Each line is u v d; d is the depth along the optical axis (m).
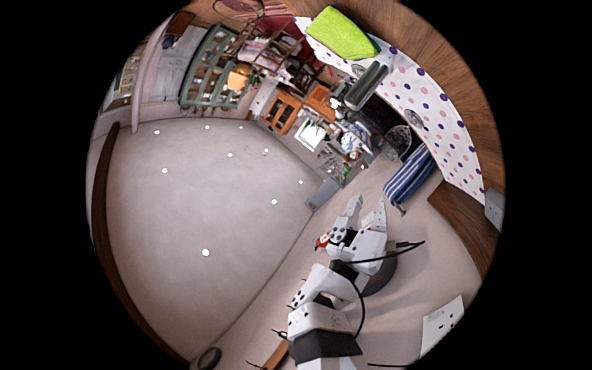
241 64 1.263
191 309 0.392
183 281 0.539
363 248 0.098
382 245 0.089
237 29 0.798
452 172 0.137
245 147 2.682
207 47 0.818
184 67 0.937
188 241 0.833
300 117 3.669
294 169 3.337
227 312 0.580
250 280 0.963
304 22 0.092
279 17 0.461
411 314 0.069
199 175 1.427
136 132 0.721
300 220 2.067
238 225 1.352
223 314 0.543
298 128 3.827
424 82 0.067
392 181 0.482
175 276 0.512
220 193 1.489
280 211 1.949
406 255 0.227
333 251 0.123
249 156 2.521
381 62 0.089
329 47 0.140
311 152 3.917
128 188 0.464
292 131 3.948
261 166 2.524
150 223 0.593
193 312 0.382
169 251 0.618
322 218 1.532
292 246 1.590
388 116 0.489
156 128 1.178
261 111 3.545
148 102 0.749
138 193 0.587
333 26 0.066
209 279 0.727
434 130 0.135
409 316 0.069
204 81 1.491
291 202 2.273
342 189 1.822
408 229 0.290
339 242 0.125
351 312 0.213
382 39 0.054
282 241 1.562
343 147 0.837
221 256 0.971
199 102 1.817
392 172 0.691
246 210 1.579
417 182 0.341
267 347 0.194
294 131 3.919
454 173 0.129
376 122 0.538
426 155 0.289
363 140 0.667
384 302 0.164
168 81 0.869
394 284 0.188
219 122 2.808
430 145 0.192
